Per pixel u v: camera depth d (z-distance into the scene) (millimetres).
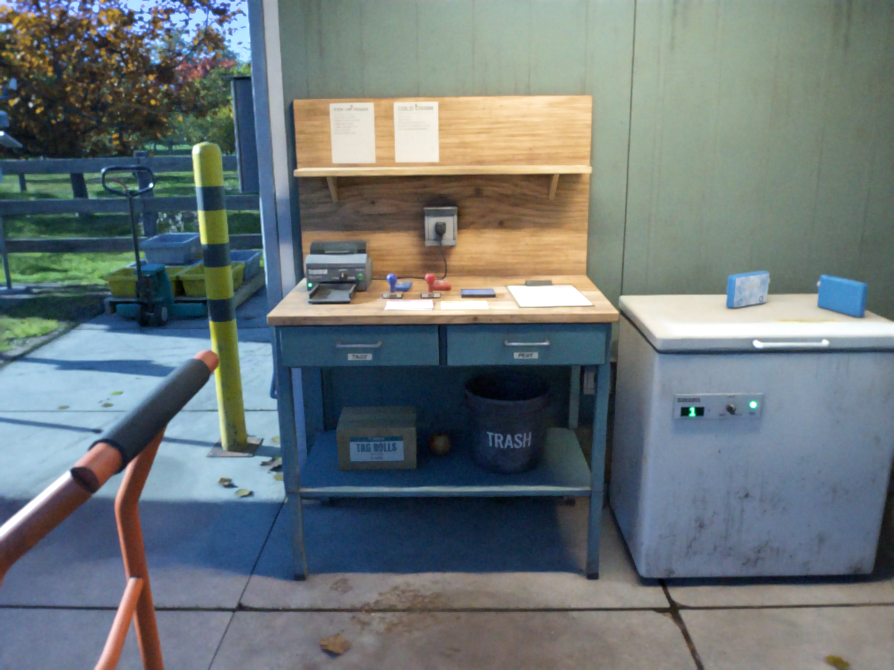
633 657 2030
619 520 2627
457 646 2088
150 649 907
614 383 2808
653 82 2507
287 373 2206
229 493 2992
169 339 5218
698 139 2557
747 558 2308
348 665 2017
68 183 20881
